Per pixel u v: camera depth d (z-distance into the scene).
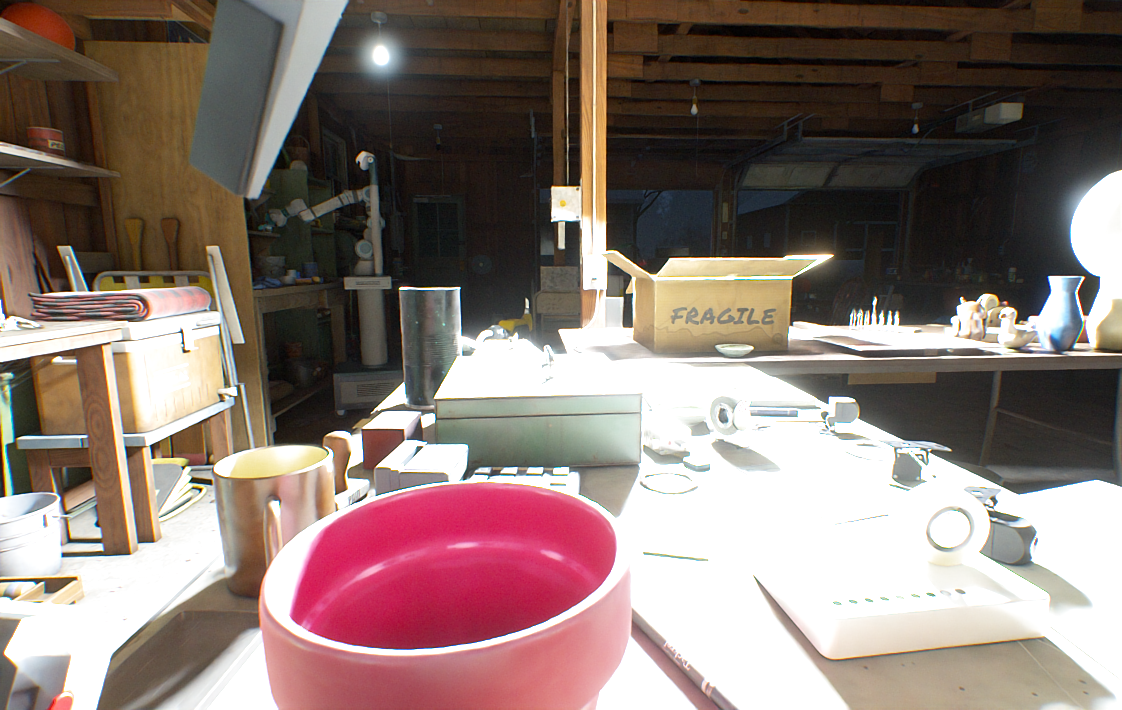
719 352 1.575
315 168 5.494
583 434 0.676
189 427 2.807
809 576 0.394
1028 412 3.815
